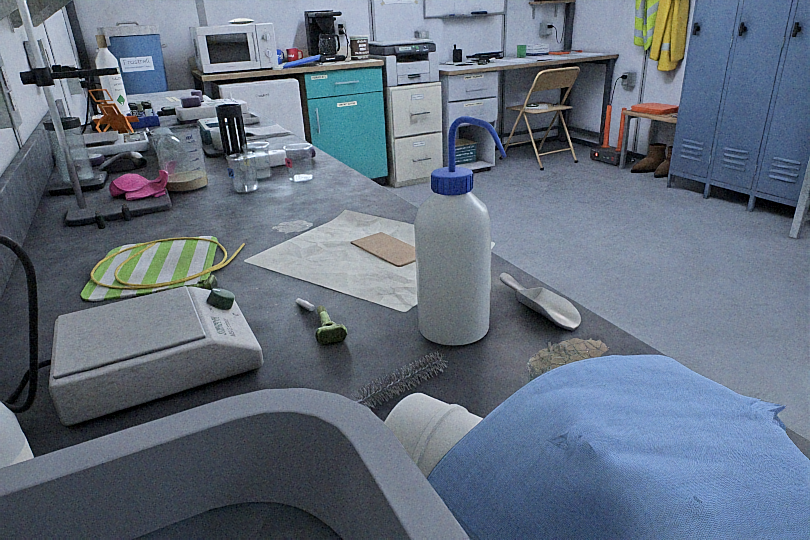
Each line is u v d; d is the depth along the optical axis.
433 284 0.532
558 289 2.587
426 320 0.556
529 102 5.099
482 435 0.327
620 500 0.243
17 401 0.508
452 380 0.507
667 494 0.233
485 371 0.517
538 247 3.043
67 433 0.465
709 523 0.222
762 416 0.270
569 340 0.556
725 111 3.392
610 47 4.631
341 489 0.286
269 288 0.695
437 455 0.337
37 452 0.445
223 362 0.509
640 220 3.342
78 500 0.269
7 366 0.561
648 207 3.543
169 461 0.284
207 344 0.496
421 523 0.230
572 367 0.322
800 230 2.978
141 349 0.481
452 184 0.503
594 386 0.300
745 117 3.289
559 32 4.972
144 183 1.074
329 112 3.794
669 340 2.161
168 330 0.508
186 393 0.507
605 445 0.259
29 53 1.487
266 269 0.748
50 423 0.477
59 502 0.265
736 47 3.247
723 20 3.281
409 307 0.633
